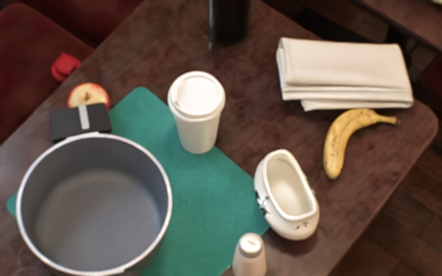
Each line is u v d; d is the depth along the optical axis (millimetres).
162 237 1732
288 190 1856
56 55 2266
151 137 1916
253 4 2063
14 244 1818
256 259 1718
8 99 2212
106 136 1793
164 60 1999
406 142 1919
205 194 1862
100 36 2327
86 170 1861
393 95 1918
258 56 2005
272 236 1829
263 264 1749
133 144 1786
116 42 2018
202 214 1844
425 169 2617
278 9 2624
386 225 2544
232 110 1948
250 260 1716
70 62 2117
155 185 1816
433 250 2513
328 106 1902
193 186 1870
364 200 1863
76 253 1800
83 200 1848
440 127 2674
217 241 1820
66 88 1969
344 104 1910
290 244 1822
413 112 1949
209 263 1800
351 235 1831
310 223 1763
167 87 1971
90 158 1839
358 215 1849
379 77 1925
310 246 1821
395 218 2553
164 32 2030
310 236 1829
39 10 2401
